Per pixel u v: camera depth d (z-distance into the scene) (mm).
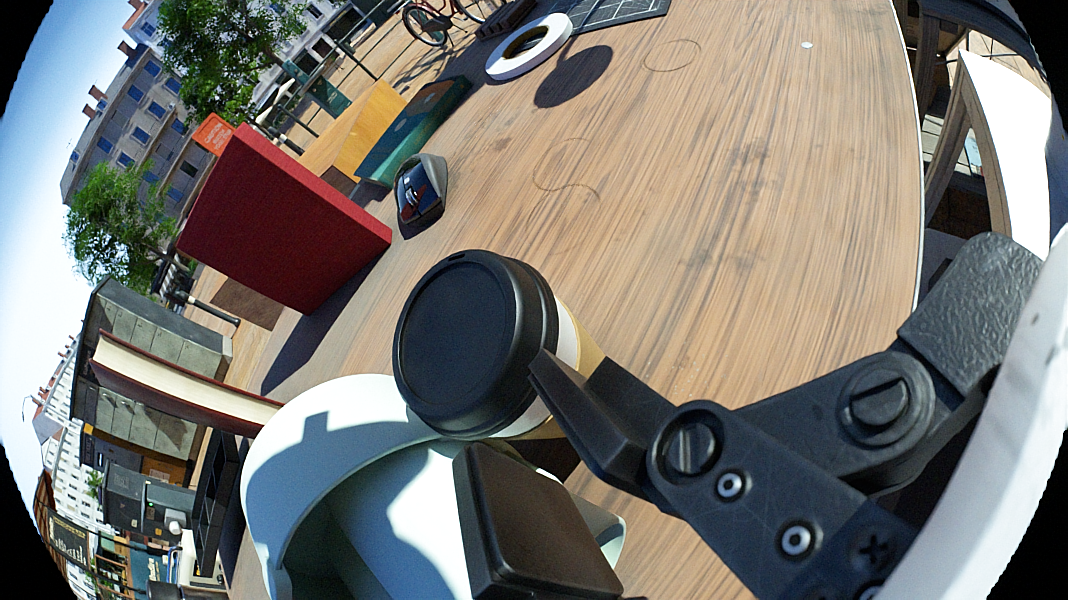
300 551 123
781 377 137
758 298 159
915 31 587
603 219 237
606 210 239
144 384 179
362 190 533
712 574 112
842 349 125
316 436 110
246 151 250
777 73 206
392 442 109
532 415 107
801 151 175
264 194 289
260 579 269
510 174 319
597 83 317
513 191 305
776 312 151
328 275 395
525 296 102
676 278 190
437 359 111
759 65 219
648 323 188
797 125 182
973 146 406
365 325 343
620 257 217
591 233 238
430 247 336
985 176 186
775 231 167
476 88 471
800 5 219
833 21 192
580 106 312
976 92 174
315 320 423
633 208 228
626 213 229
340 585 134
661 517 138
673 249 199
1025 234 116
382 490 101
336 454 101
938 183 377
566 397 57
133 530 1307
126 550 1247
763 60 219
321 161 752
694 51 265
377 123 809
